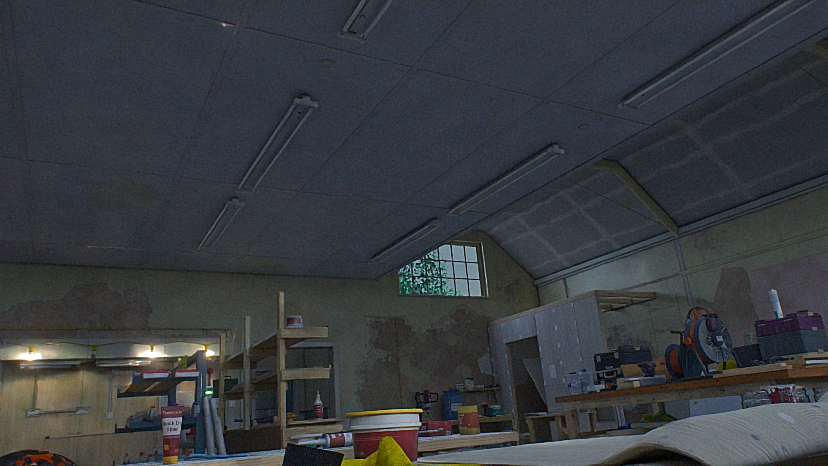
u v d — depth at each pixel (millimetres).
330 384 9484
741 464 581
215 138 5015
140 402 7972
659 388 4474
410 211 7134
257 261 8641
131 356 7695
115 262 8127
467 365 10646
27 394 7401
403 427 927
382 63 4158
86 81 4093
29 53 3759
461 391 10251
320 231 7575
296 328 4143
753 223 8226
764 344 4283
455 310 10872
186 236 7340
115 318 8144
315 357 11341
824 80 6709
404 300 10418
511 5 3695
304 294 9561
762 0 3848
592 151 5896
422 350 10296
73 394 7634
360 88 4458
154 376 3820
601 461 690
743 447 602
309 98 4455
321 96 4521
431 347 10400
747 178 8041
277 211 6773
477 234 11650
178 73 4091
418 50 4062
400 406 9788
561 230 10613
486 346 10966
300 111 4581
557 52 4219
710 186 8421
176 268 8647
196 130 4852
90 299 8066
